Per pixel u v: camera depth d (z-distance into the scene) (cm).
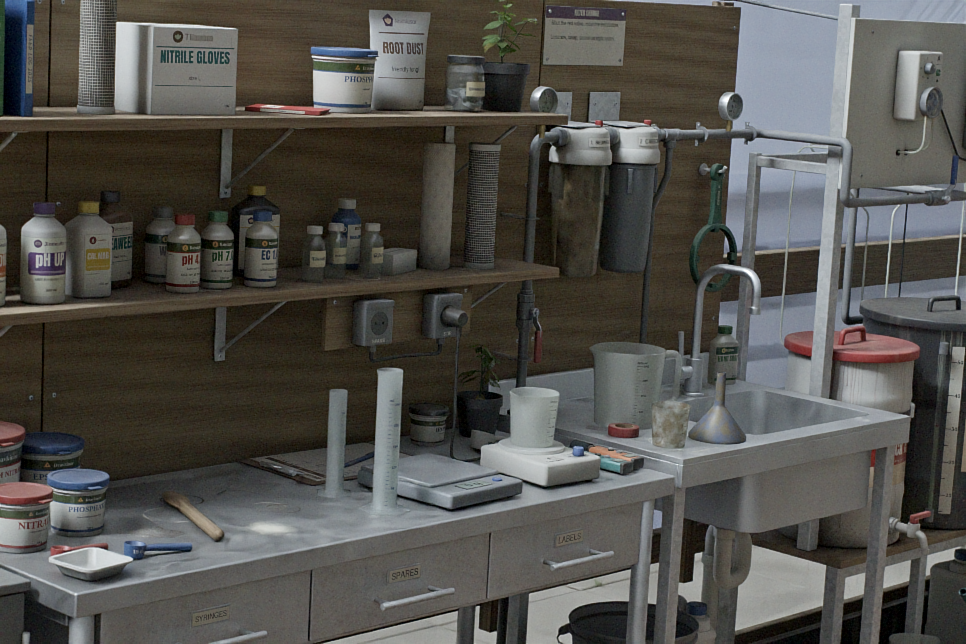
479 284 448.2
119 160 377.7
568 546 398.6
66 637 328.6
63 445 360.8
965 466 524.5
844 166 479.7
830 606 496.3
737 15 497.1
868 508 502.6
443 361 443.9
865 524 503.1
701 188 497.0
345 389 425.1
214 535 347.3
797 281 539.3
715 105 496.2
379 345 430.0
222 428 403.8
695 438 433.9
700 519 452.4
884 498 474.0
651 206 463.7
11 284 365.3
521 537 388.7
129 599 322.8
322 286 385.7
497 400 437.6
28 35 336.4
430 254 416.0
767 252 529.0
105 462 385.3
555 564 390.7
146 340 387.8
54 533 347.6
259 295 374.1
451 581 377.1
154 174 383.6
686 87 487.6
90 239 354.7
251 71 396.0
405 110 407.9
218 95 366.1
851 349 500.8
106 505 367.9
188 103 362.5
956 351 519.0
